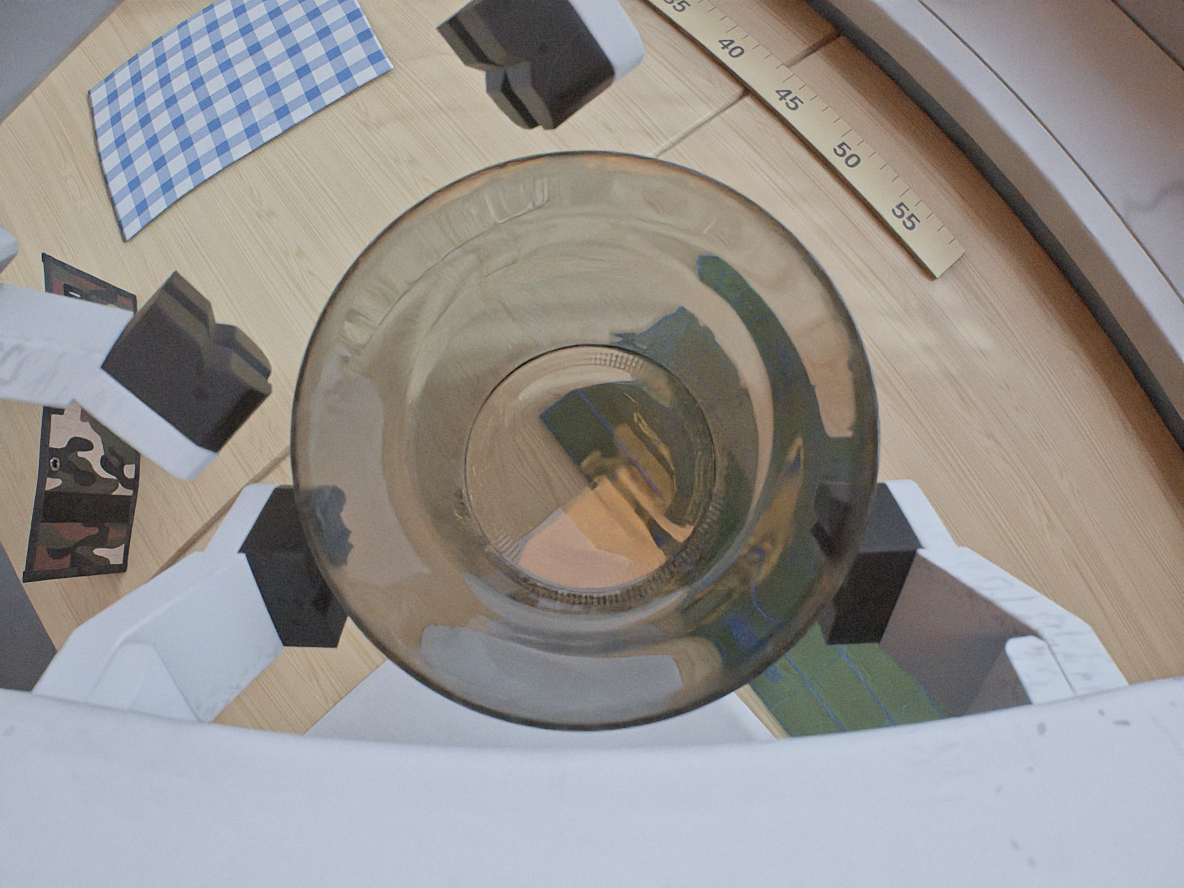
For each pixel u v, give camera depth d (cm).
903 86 37.3
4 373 5.3
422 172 37.3
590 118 37.1
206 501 36.2
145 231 38.1
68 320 6.2
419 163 37.4
